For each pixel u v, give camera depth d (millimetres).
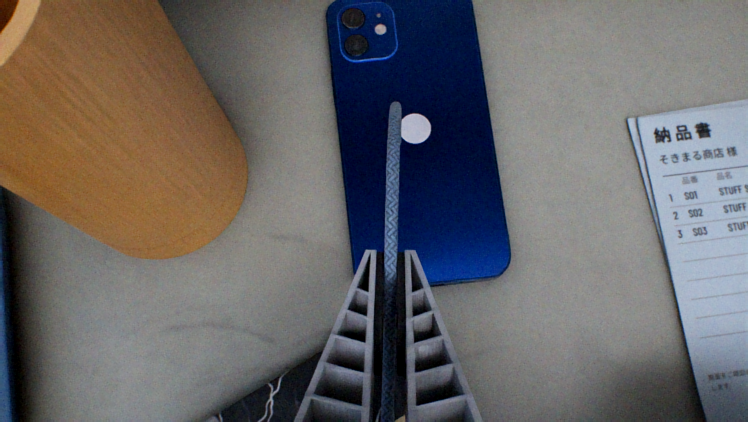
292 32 321
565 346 292
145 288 295
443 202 297
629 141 312
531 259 300
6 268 275
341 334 155
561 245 301
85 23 153
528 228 303
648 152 307
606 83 318
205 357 289
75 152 184
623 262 300
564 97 316
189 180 244
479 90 308
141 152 206
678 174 305
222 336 291
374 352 162
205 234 289
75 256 298
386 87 308
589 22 324
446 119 305
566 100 316
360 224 294
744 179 305
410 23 315
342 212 303
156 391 286
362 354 149
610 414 286
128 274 296
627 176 308
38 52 145
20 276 296
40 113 161
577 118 314
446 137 303
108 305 293
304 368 260
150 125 201
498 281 297
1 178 192
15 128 162
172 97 207
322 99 314
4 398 260
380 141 302
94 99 172
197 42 320
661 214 301
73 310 293
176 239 276
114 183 210
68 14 146
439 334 154
